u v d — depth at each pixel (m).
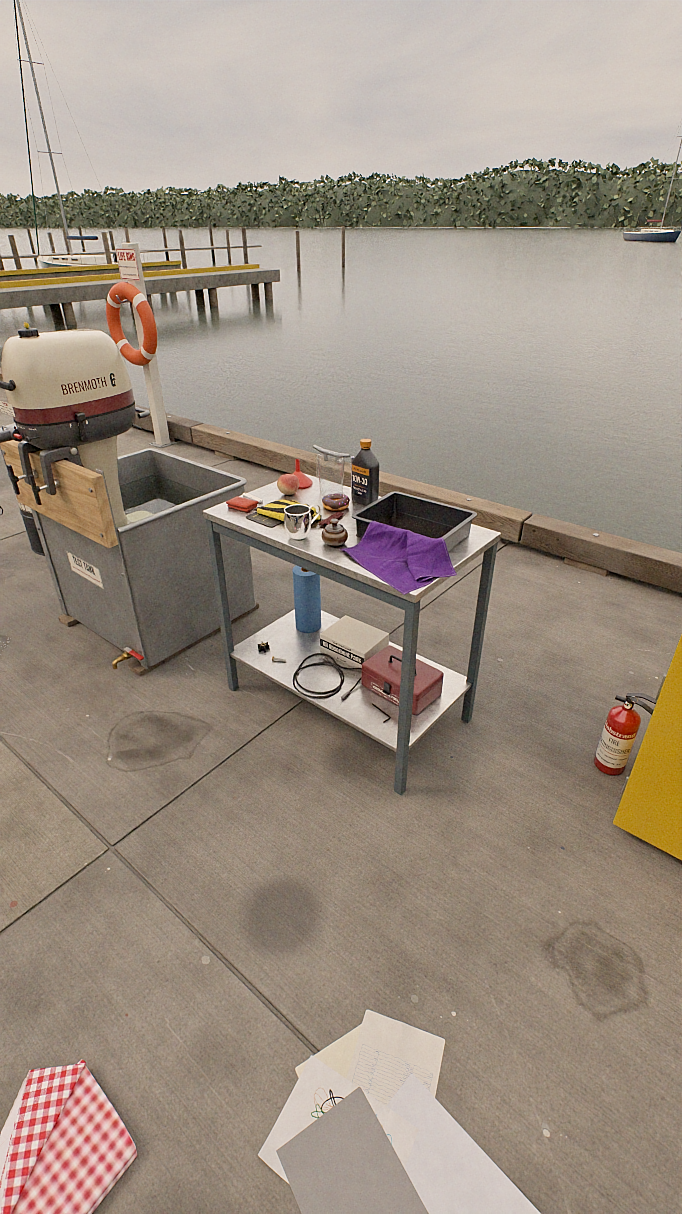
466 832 1.955
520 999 1.535
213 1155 1.283
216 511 2.118
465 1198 1.223
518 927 1.692
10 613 3.073
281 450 4.636
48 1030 1.484
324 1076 1.399
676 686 1.582
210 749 2.271
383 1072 1.404
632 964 1.605
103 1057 1.435
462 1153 1.283
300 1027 1.486
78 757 2.242
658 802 1.768
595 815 2.007
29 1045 1.457
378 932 1.683
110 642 2.854
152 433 5.676
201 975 1.590
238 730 2.355
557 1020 1.495
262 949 1.646
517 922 1.704
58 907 1.751
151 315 4.598
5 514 4.120
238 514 2.095
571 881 1.808
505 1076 1.398
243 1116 1.339
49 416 2.179
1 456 5.147
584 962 1.611
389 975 1.587
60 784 2.134
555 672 2.641
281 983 1.572
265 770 2.182
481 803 2.052
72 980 1.582
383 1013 1.511
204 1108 1.351
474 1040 1.459
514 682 2.586
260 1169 1.264
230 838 1.942
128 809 2.041
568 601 3.131
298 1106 1.353
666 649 2.776
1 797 2.088
